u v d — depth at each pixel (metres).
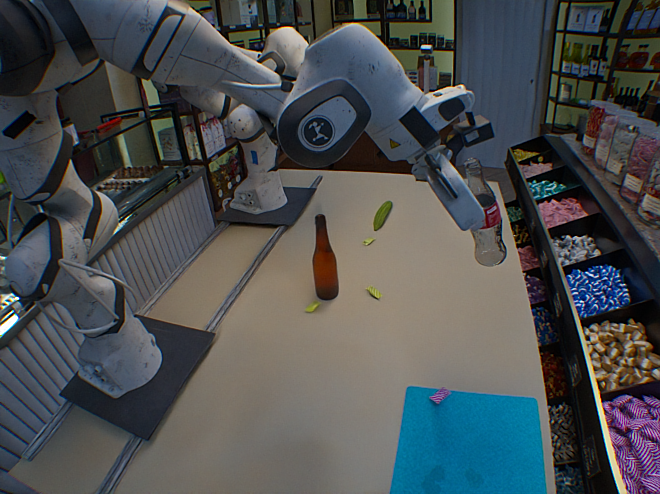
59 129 0.433
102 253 1.065
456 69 3.169
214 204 1.894
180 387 0.682
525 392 0.638
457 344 0.761
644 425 0.482
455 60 2.833
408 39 2.969
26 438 0.792
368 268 1.010
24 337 0.793
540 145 1.649
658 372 0.554
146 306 0.904
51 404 0.876
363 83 0.375
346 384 0.702
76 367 0.981
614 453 0.479
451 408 0.630
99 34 0.305
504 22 2.749
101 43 0.314
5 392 0.737
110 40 0.310
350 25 0.355
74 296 0.520
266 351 0.786
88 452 0.570
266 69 0.460
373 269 1.005
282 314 0.881
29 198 0.428
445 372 0.704
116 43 0.313
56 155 0.433
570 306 0.775
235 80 0.451
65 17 0.287
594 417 0.547
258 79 0.458
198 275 1.038
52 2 0.279
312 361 0.756
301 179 1.571
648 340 0.634
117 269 1.149
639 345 0.616
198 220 1.602
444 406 0.636
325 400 0.674
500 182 3.343
